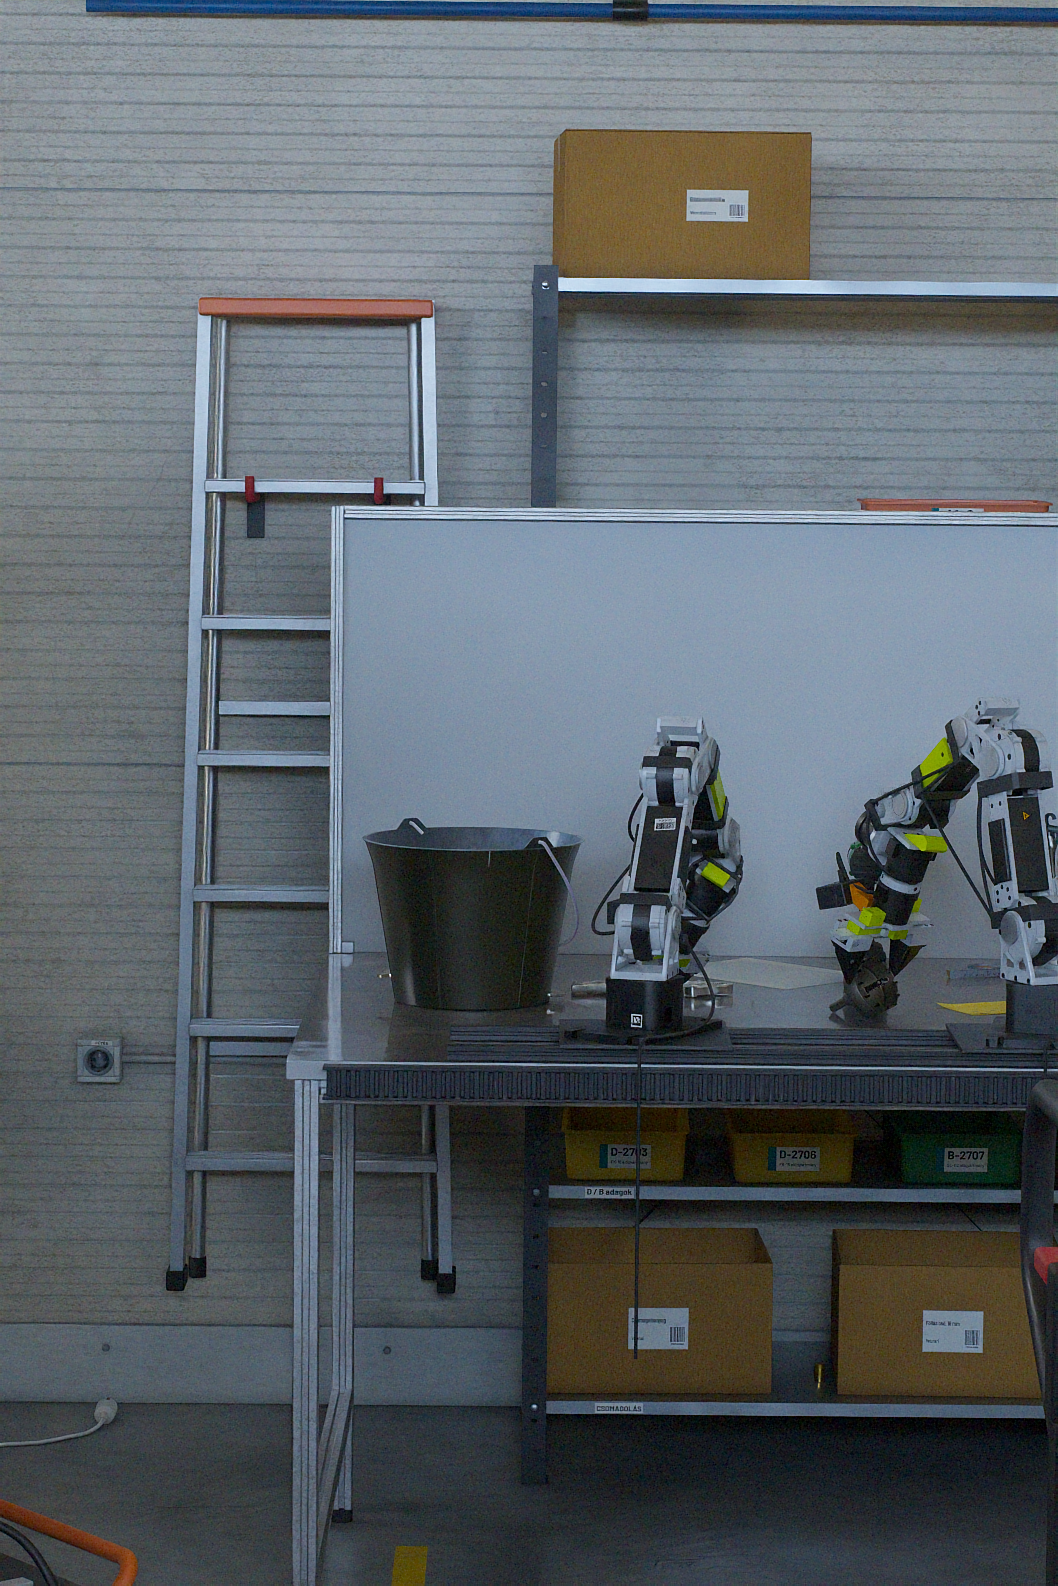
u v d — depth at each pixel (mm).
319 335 7163
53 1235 7311
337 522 6435
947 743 5651
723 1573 6295
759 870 6500
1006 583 6457
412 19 7112
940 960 6486
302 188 7140
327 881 7252
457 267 7153
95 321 7160
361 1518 6584
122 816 7241
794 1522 6587
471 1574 6275
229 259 7150
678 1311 6838
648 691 6474
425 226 7145
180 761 7232
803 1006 5972
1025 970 5551
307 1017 5815
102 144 7131
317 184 7139
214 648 7160
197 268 7152
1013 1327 6837
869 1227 7311
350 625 6466
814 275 7155
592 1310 6833
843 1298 6842
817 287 6623
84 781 7235
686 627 6465
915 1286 6836
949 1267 6831
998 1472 6910
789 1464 6948
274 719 7225
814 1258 7316
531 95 7126
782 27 7115
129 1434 7103
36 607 7206
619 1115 7085
